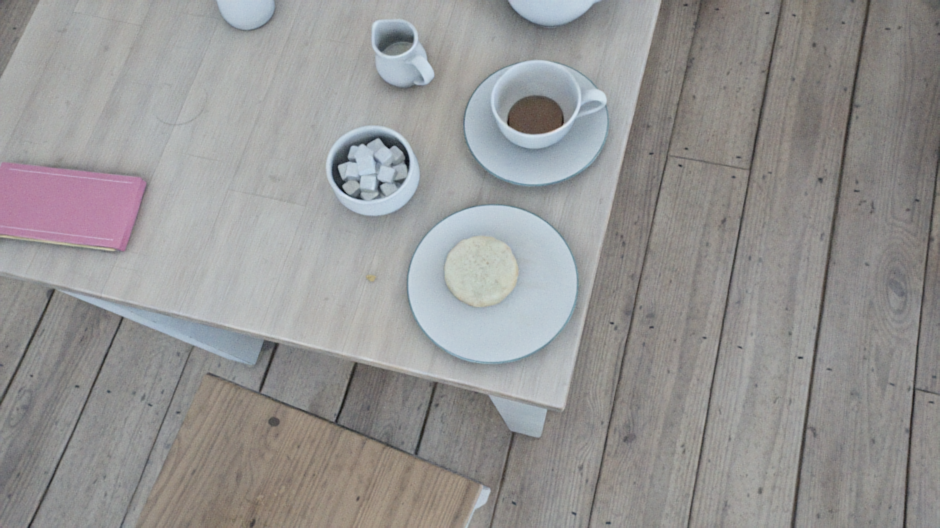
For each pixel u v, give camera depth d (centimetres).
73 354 150.5
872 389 134.2
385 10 79.4
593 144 70.4
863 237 143.0
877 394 133.8
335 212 72.5
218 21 81.0
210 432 96.7
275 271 71.1
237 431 96.4
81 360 149.9
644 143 153.5
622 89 73.8
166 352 148.8
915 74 152.6
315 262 71.0
